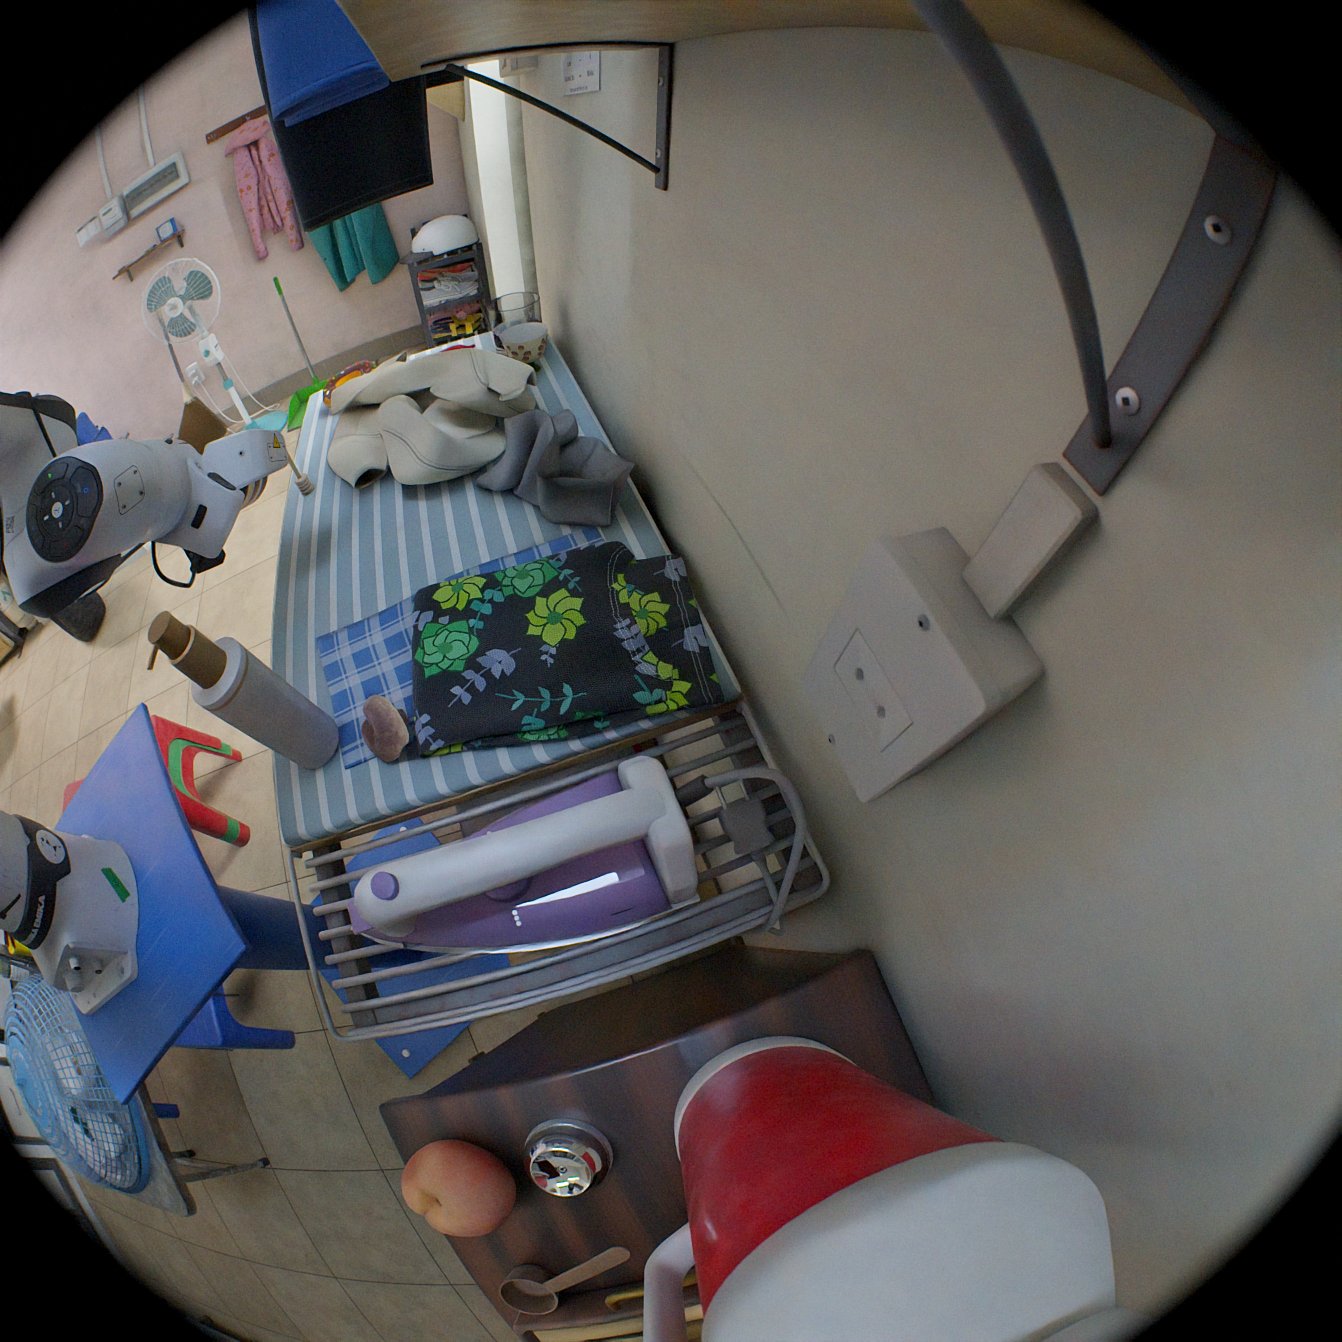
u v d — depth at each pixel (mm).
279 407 2040
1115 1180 113
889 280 152
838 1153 125
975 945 242
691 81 161
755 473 328
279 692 327
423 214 1599
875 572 188
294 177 279
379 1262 582
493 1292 194
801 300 206
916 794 271
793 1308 60
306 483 545
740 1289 75
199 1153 612
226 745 1150
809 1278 68
